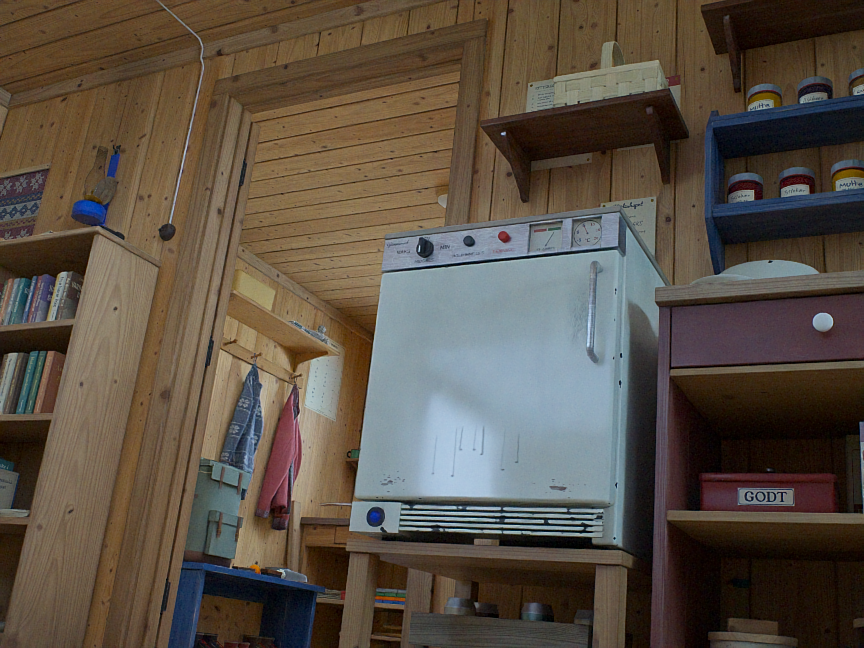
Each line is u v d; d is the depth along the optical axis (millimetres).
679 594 1719
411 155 4150
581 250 1829
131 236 3338
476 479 1761
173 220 3267
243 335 5298
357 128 3974
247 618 5167
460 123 2823
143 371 3086
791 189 2179
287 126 4013
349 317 6271
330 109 3852
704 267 2343
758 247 2298
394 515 1814
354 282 5660
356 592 1837
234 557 4604
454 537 2159
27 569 2637
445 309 1919
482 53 2878
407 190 4477
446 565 1950
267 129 4053
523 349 1809
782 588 2016
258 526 5308
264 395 5435
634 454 1805
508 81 2818
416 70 3085
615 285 1771
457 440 1806
